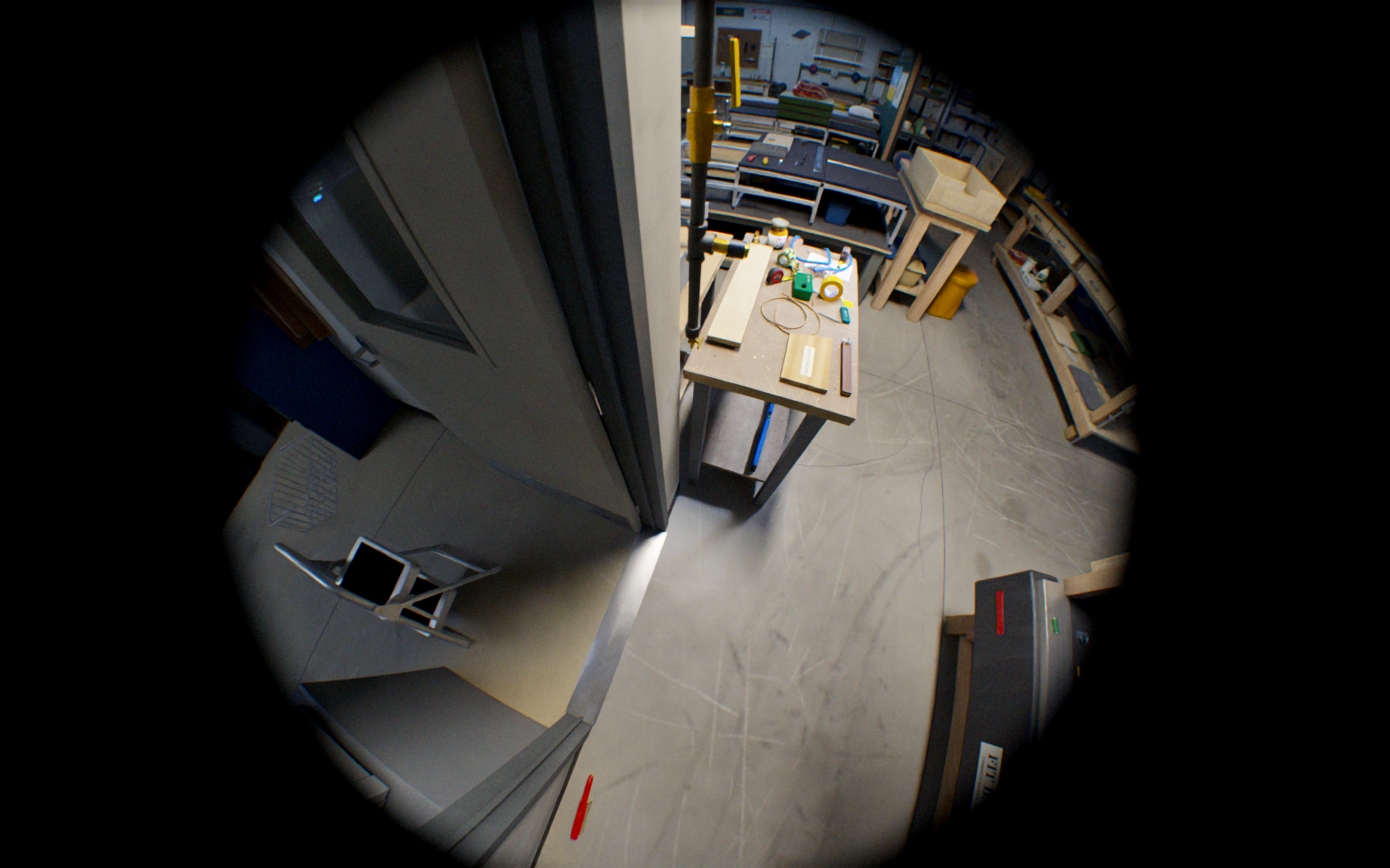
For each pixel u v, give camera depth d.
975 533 1.485
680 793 0.999
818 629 1.302
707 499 1.607
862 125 2.923
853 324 0.942
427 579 1.161
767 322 0.935
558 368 0.503
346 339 1.244
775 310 0.965
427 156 0.240
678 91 0.330
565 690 1.186
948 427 1.824
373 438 1.772
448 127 0.210
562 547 1.486
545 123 0.225
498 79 0.204
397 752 0.579
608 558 1.463
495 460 1.399
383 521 1.523
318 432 1.413
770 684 1.200
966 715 0.957
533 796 0.581
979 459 1.709
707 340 0.894
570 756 0.867
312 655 1.149
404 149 0.236
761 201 2.237
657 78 0.277
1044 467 1.674
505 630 1.295
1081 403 1.661
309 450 1.587
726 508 1.583
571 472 1.026
